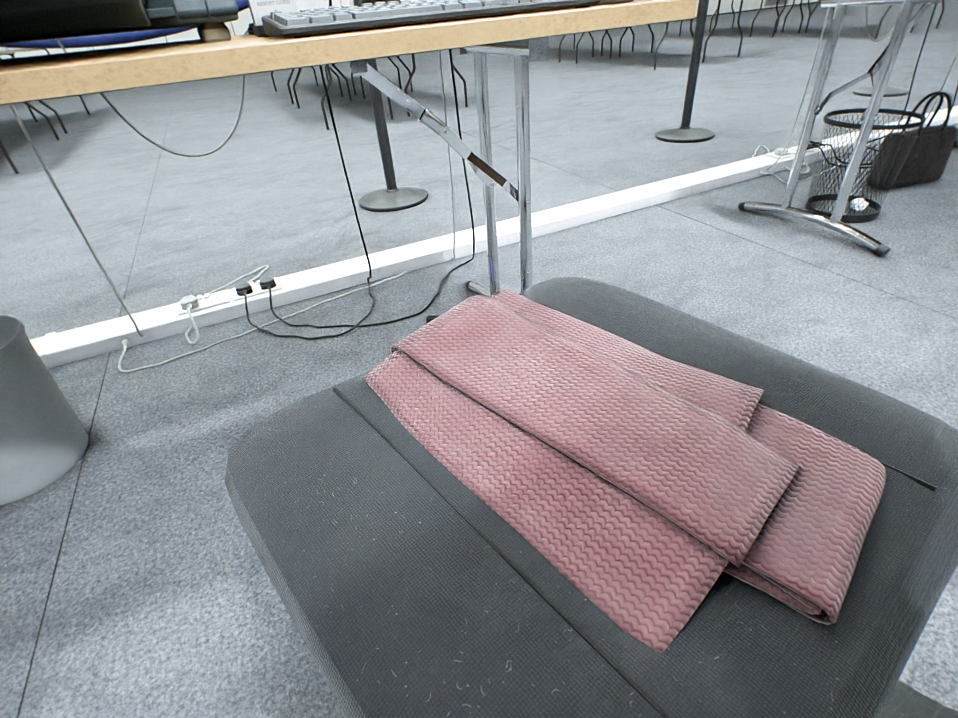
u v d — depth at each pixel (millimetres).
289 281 1637
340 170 2939
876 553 286
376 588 290
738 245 1701
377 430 395
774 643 251
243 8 1804
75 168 3563
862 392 393
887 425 357
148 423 1168
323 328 1462
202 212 2476
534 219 1922
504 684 242
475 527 317
